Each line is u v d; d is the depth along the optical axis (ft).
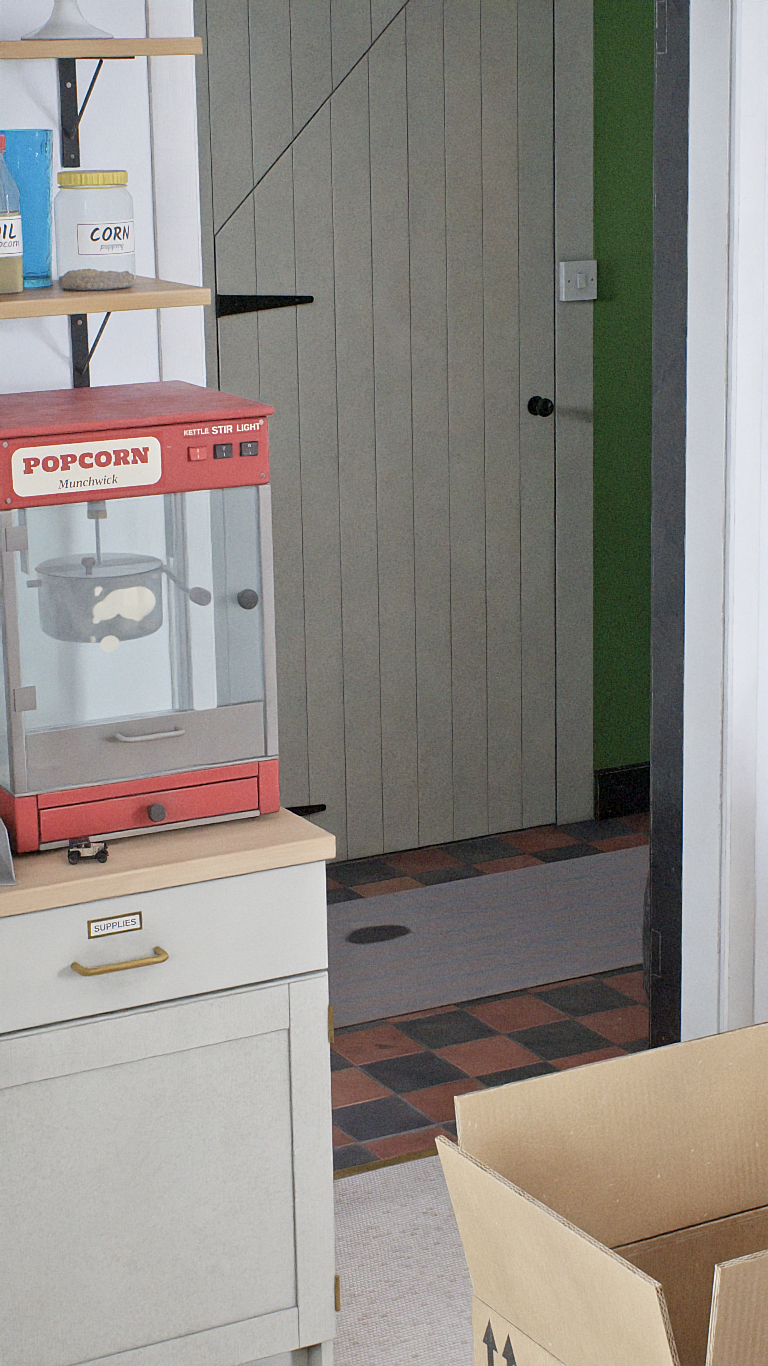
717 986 14.589
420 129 18.358
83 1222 10.920
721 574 14.040
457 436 18.996
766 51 13.468
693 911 14.699
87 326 12.033
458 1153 7.128
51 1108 10.742
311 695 18.857
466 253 18.728
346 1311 12.544
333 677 18.913
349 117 18.081
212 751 11.127
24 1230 10.796
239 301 17.959
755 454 13.929
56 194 11.856
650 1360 6.533
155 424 10.685
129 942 10.757
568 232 19.090
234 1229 11.276
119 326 12.127
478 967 17.065
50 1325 10.944
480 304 18.866
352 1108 14.905
